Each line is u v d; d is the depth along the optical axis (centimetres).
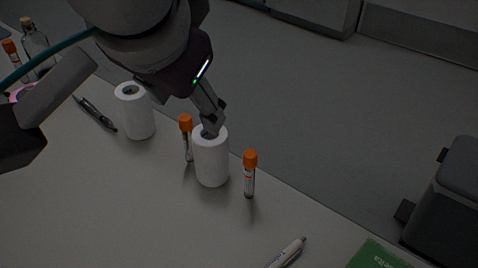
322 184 146.4
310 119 173.4
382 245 42.9
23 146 15.7
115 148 53.4
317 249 42.4
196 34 18.8
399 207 134.1
